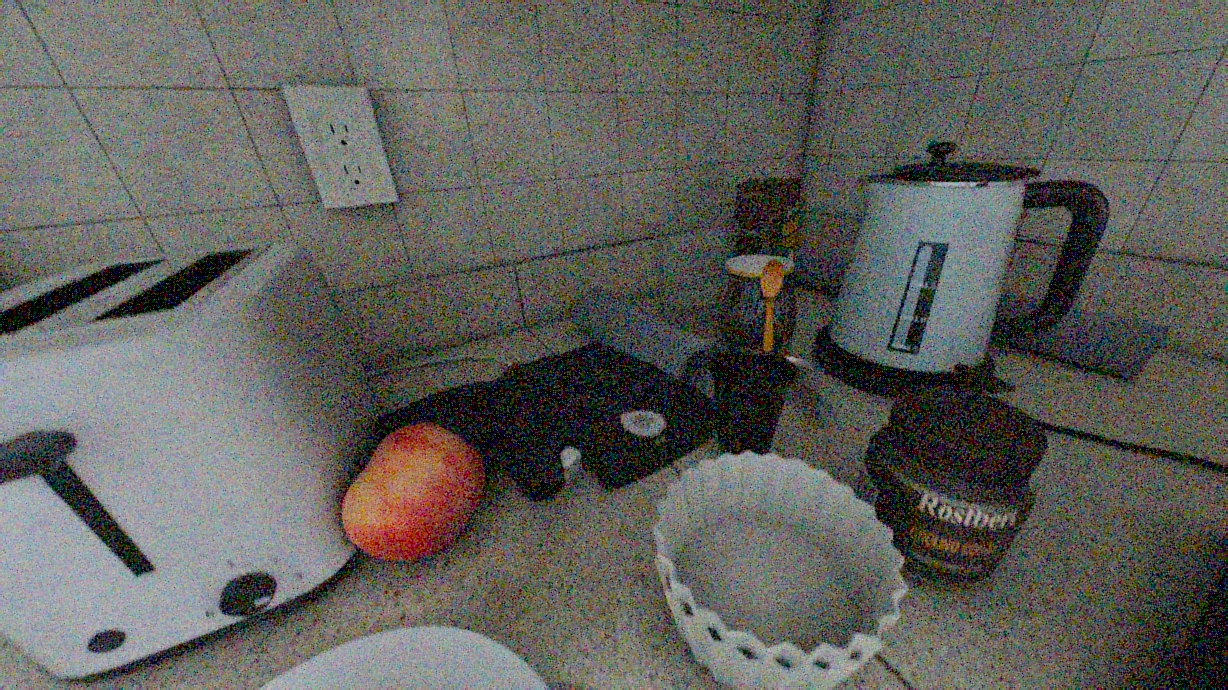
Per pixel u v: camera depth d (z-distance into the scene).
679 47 0.624
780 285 0.473
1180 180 0.476
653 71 0.617
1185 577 0.261
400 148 0.491
